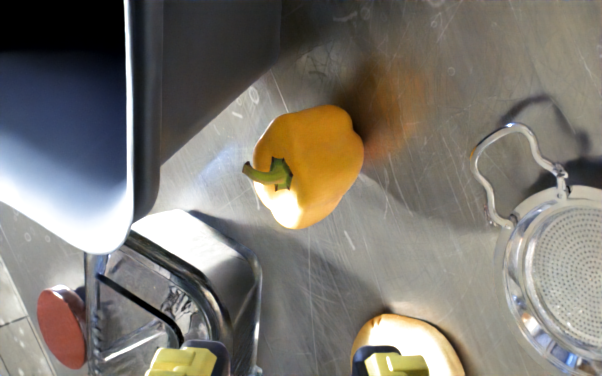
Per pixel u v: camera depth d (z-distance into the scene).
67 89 0.445
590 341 0.425
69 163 0.407
